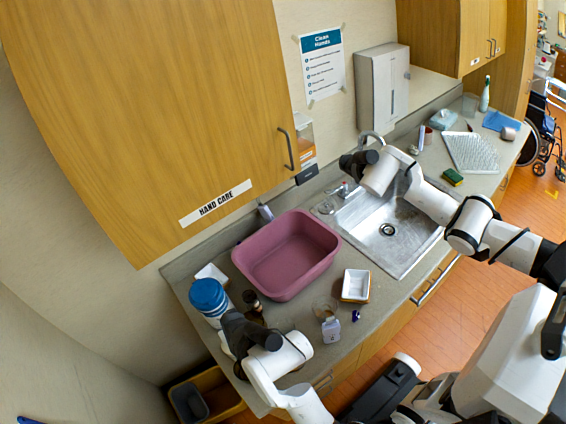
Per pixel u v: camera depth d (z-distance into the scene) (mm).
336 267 1055
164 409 1283
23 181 609
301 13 858
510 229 500
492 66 1495
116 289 985
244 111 566
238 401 1485
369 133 1096
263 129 616
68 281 838
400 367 1293
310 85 1045
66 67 330
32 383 507
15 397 390
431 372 1382
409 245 1250
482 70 1587
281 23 842
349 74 1128
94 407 728
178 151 527
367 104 1181
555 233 1747
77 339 966
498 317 433
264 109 591
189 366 1550
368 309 911
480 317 1529
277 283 1048
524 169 2365
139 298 1074
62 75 333
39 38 276
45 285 782
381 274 996
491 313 1519
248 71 524
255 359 464
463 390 346
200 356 1556
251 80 538
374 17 1036
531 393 233
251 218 1194
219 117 541
